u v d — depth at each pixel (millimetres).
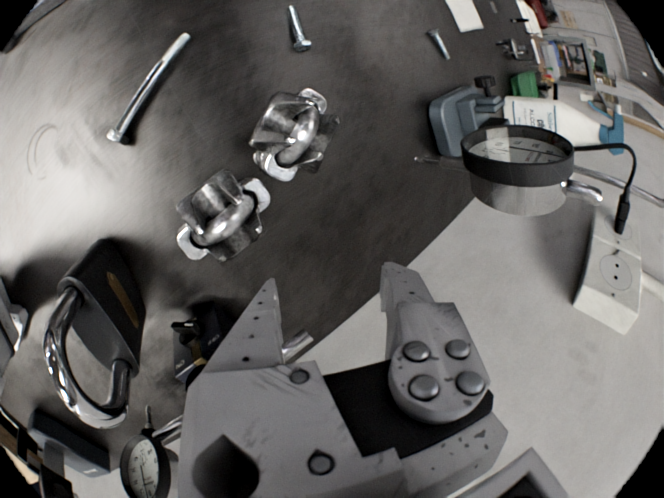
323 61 165
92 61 72
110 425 54
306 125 114
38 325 92
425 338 51
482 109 208
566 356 129
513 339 175
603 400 71
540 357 146
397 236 278
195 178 151
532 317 178
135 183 128
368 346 244
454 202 324
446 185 301
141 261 146
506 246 259
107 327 88
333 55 167
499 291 221
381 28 175
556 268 197
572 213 232
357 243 249
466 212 342
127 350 97
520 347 165
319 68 166
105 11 53
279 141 108
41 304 95
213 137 148
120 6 59
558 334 149
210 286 182
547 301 179
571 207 240
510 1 286
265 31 132
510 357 164
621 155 226
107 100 94
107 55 78
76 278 74
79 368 124
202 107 136
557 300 172
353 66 179
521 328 178
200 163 150
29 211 76
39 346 92
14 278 71
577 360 118
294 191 195
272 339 67
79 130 89
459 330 52
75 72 66
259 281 205
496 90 316
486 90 199
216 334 150
